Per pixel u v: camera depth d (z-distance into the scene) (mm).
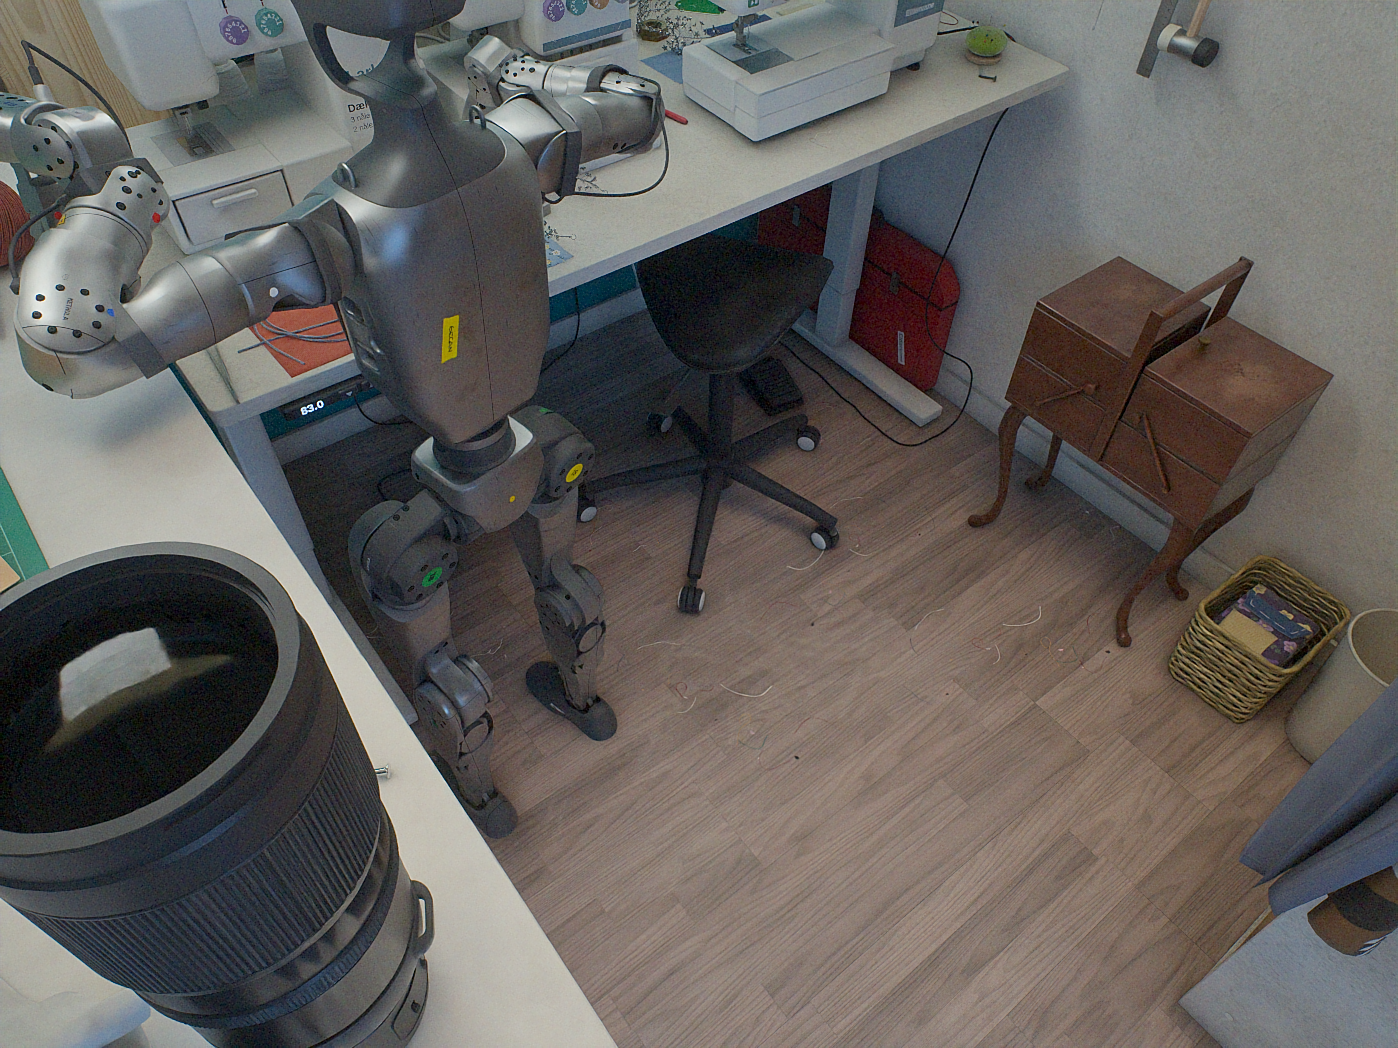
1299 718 1801
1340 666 1680
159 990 343
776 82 1499
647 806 1706
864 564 2076
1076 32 1767
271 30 1211
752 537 2115
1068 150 1880
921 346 2328
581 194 1049
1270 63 1546
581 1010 543
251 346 1186
